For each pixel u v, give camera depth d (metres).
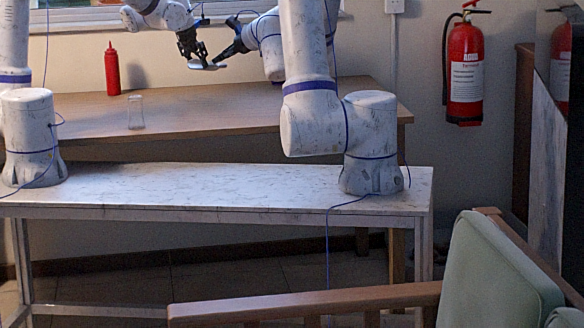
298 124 3.032
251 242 4.398
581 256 3.037
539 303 2.001
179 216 3.101
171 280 4.228
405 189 3.162
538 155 3.533
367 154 3.093
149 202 3.119
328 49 3.624
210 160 4.273
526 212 4.343
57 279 4.277
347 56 4.236
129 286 4.181
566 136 2.944
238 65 4.181
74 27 4.025
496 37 4.305
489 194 4.496
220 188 3.226
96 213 3.141
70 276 4.301
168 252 4.349
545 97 3.366
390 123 3.087
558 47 3.097
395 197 3.094
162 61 4.132
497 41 4.310
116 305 3.676
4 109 3.255
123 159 4.219
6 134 3.282
